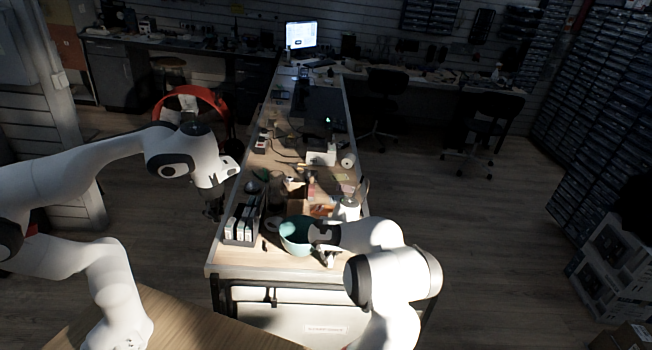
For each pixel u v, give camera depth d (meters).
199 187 0.961
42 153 2.096
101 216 2.437
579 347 2.176
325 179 1.919
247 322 1.454
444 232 2.963
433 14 3.923
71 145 2.074
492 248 2.868
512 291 2.498
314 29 3.992
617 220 2.258
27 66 1.758
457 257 2.723
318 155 1.989
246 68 3.764
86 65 3.803
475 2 4.004
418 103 4.689
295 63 3.781
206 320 1.314
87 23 3.770
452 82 3.906
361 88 4.537
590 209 2.742
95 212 2.370
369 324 0.744
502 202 3.481
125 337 1.144
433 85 3.839
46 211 2.348
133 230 2.524
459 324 2.206
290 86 3.133
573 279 2.623
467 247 2.838
